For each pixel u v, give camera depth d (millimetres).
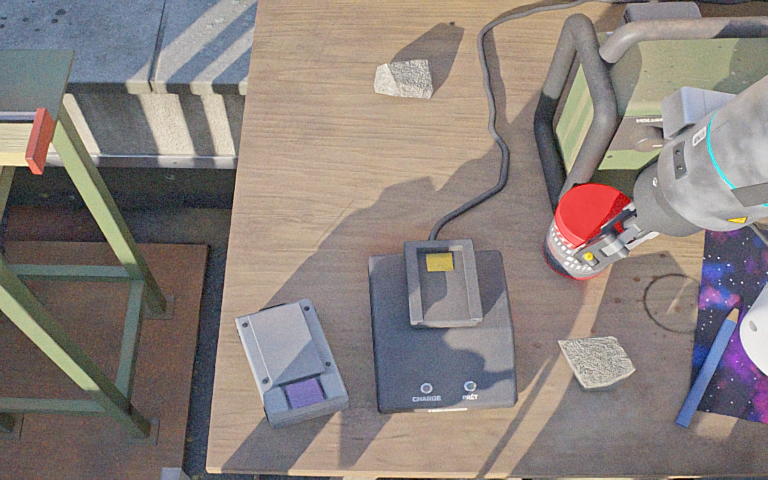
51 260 1827
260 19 1101
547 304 912
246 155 997
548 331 897
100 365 1714
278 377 805
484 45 1085
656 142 818
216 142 1675
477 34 1094
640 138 815
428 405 829
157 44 1520
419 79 1033
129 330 1554
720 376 871
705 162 638
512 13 1113
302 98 1039
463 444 837
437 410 839
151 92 1504
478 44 1077
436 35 1092
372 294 857
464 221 959
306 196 972
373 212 963
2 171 948
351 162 995
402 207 967
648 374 875
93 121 1610
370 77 1056
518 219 962
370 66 1065
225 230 1895
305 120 1023
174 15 1549
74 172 1244
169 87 1485
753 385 866
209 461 824
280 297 911
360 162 995
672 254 943
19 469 1606
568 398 861
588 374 839
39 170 908
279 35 1088
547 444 838
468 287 830
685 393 865
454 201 972
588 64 798
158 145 1687
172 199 1882
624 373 836
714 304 911
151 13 1550
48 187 1839
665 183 688
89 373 1268
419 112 1032
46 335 1097
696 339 891
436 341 834
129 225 1898
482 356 835
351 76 1057
